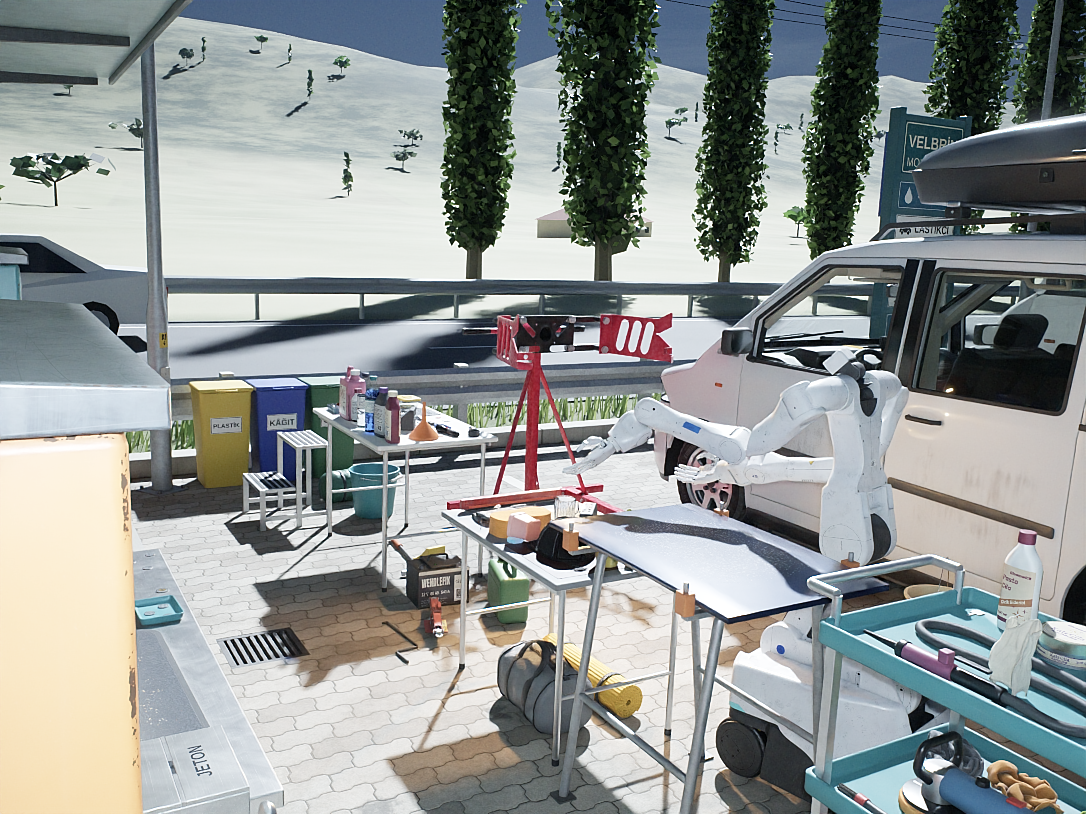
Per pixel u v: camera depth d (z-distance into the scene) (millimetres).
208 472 6044
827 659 1944
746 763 2959
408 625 4062
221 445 6048
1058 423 3590
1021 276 3862
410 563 4319
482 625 4091
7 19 3993
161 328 5762
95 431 515
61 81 5523
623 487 6468
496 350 5268
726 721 3011
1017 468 3729
